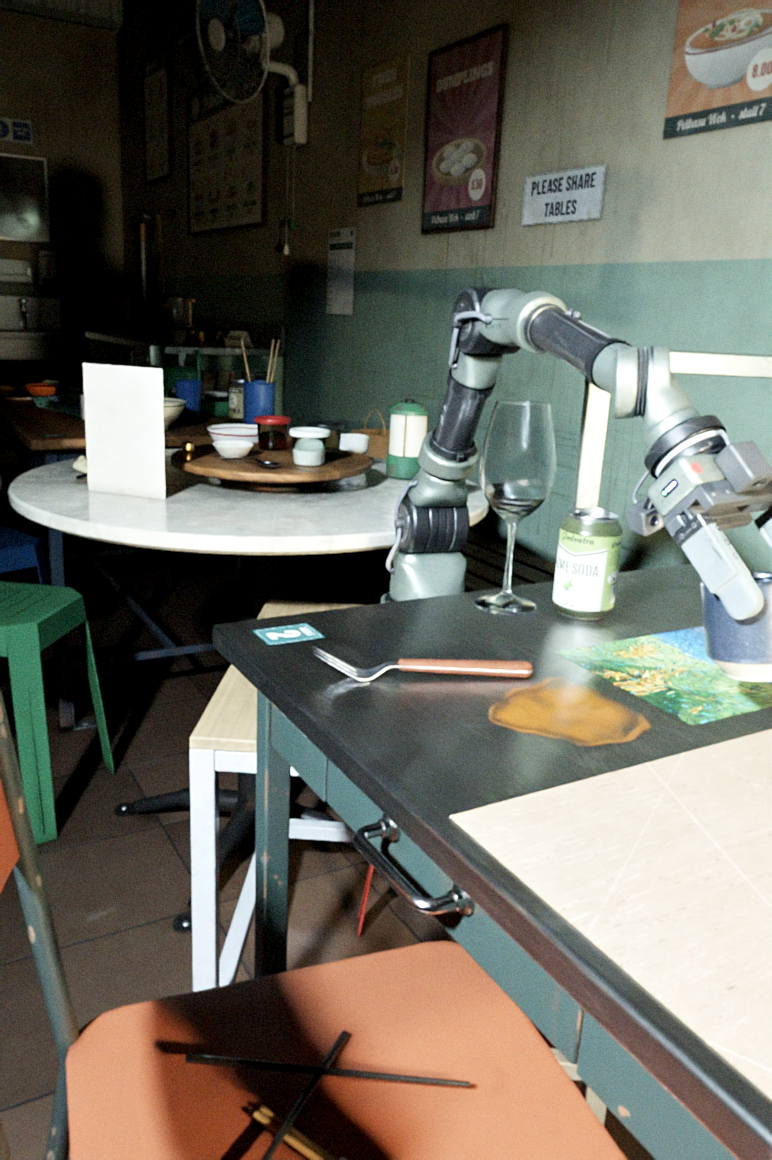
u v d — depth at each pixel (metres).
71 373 5.842
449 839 0.565
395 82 2.849
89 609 3.238
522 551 2.507
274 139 3.675
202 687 2.625
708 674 0.853
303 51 3.353
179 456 1.637
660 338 2.023
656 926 0.490
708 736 0.724
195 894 1.137
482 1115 0.728
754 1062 0.402
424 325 2.850
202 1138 0.696
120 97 5.528
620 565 2.203
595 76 2.116
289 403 3.804
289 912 1.664
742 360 1.198
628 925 0.489
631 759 0.680
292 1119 0.700
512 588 1.097
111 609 3.250
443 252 2.721
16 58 5.236
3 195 5.371
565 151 2.226
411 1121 0.720
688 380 1.967
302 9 3.353
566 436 2.326
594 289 2.187
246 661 0.845
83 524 1.323
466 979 0.876
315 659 0.844
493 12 2.411
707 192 1.876
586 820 0.591
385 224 2.994
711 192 1.867
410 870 0.691
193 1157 0.680
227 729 1.100
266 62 3.131
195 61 4.362
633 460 2.131
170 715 2.437
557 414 2.348
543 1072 0.771
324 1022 0.815
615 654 0.893
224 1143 0.693
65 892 1.690
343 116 3.166
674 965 0.460
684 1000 0.437
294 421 3.778
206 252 4.491
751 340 1.819
